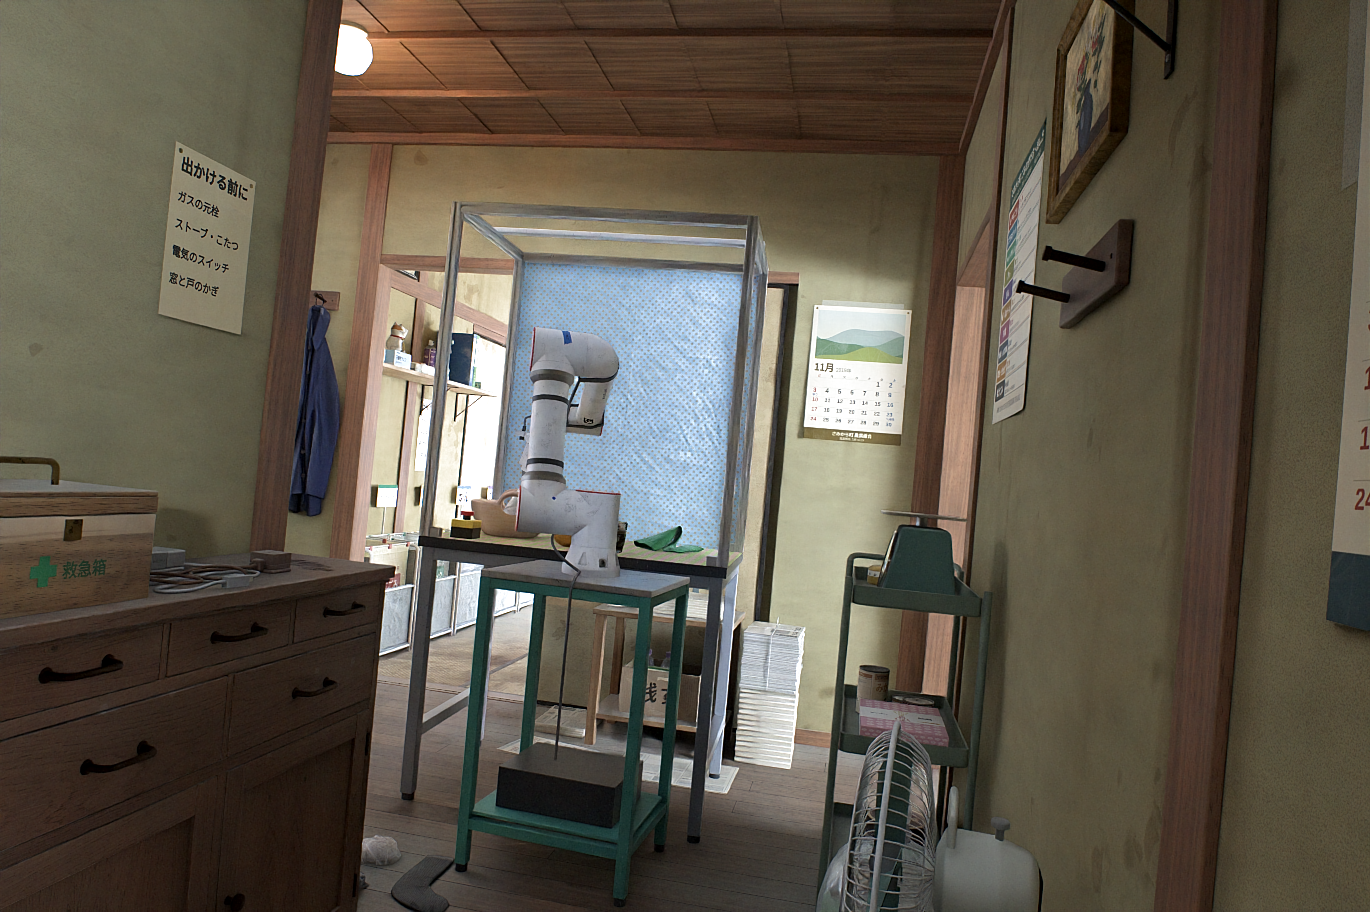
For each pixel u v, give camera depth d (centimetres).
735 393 247.7
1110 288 114.8
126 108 139.3
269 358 179.1
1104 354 121.4
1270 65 73.7
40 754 101.2
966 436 335.2
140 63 141.1
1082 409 131.1
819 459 354.7
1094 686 112.3
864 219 355.3
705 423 309.1
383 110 366.3
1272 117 73.7
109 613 108.2
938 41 270.5
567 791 216.3
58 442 132.7
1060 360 148.9
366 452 394.5
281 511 185.7
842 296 355.7
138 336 146.1
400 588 434.1
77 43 129.4
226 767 133.8
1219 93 82.9
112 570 112.9
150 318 148.2
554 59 306.6
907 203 352.5
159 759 119.9
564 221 378.0
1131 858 92.5
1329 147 63.6
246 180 168.0
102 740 110.0
